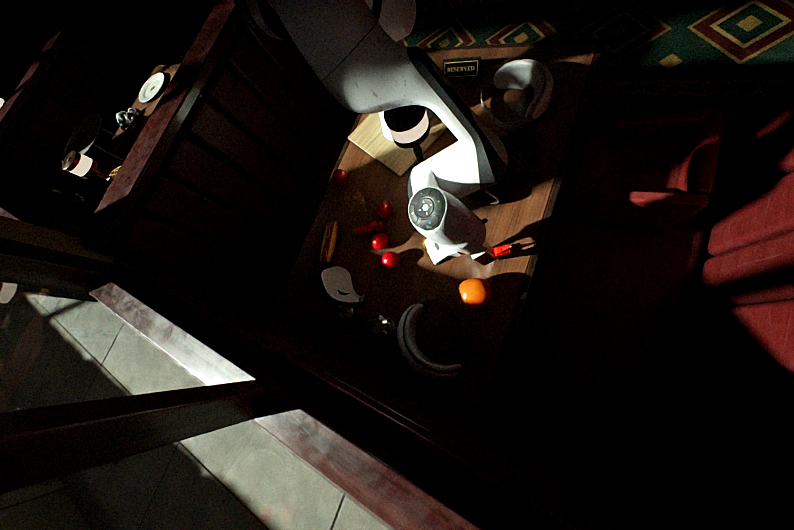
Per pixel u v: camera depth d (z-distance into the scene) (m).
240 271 1.300
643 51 1.487
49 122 1.825
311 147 1.465
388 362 0.753
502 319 0.685
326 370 0.539
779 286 0.569
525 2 1.852
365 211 0.911
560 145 0.756
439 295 0.756
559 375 0.853
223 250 1.207
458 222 0.463
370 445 0.401
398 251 0.837
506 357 0.659
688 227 0.844
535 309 0.926
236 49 1.050
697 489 0.594
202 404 0.355
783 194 0.625
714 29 1.394
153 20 3.547
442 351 0.664
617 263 0.882
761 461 0.509
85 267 0.740
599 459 0.735
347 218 0.939
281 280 1.339
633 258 0.871
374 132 0.991
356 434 0.417
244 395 0.416
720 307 0.713
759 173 0.705
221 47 0.995
